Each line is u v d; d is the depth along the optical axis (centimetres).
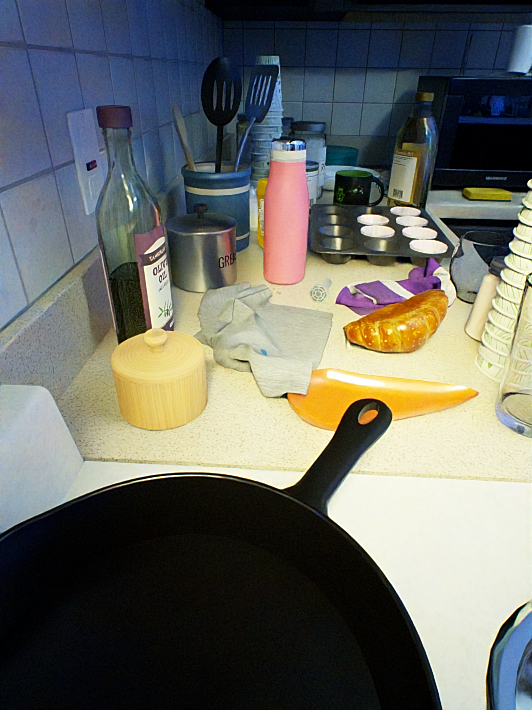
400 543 34.4
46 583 29.0
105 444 43.1
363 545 34.2
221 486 31.6
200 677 25.1
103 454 42.0
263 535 31.6
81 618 27.7
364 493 38.4
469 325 60.7
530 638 28.6
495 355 52.0
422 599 30.7
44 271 48.1
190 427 45.3
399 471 40.6
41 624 27.3
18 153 42.7
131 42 70.8
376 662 25.0
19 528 27.9
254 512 31.5
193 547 31.9
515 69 130.8
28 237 44.9
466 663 27.4
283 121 127.5
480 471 40.7
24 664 25.5
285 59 162.1
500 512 36.9
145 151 79.6
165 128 91.4
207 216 72.7
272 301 70.5
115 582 29.6
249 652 26.2
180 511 32.3
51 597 28.8
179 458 41.7
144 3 76.0
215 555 31.4
